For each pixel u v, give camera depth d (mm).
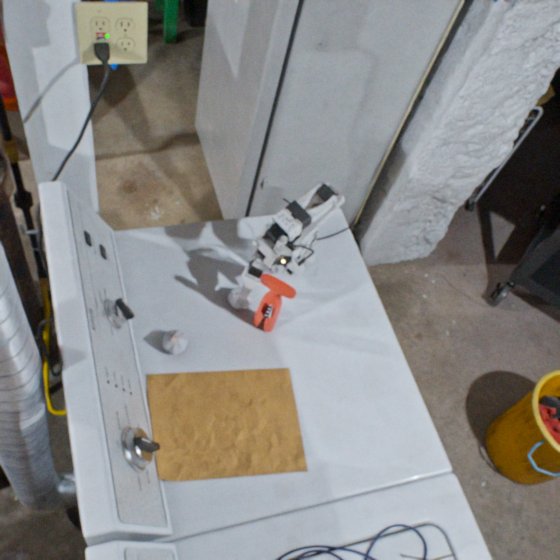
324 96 1841
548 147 3158
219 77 2151
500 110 1857
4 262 695
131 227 2437
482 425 2240
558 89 3448
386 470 1110
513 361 2414
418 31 1712
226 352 1180
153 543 900
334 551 1016
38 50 1078
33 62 1096
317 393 1167
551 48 1695
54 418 1984
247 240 1332
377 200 2395
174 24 2981
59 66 1117
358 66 1769
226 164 2236
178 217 2504
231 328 1210
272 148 1988
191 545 982
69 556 1781
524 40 1613
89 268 1065
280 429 1115
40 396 982
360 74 1799
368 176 2262
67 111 1212
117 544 803
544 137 3196
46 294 1800
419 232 2414
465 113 1817
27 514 1820
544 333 2514
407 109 1989
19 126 2615
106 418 908
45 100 1175
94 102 1078
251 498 1042
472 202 2780
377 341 1252
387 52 1751
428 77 1942
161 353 1155
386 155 2151
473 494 2094
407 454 1133
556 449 1822
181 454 1059
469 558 1048
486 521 2051
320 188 1132
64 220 1062
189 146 2725
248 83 1848
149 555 868
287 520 1029
